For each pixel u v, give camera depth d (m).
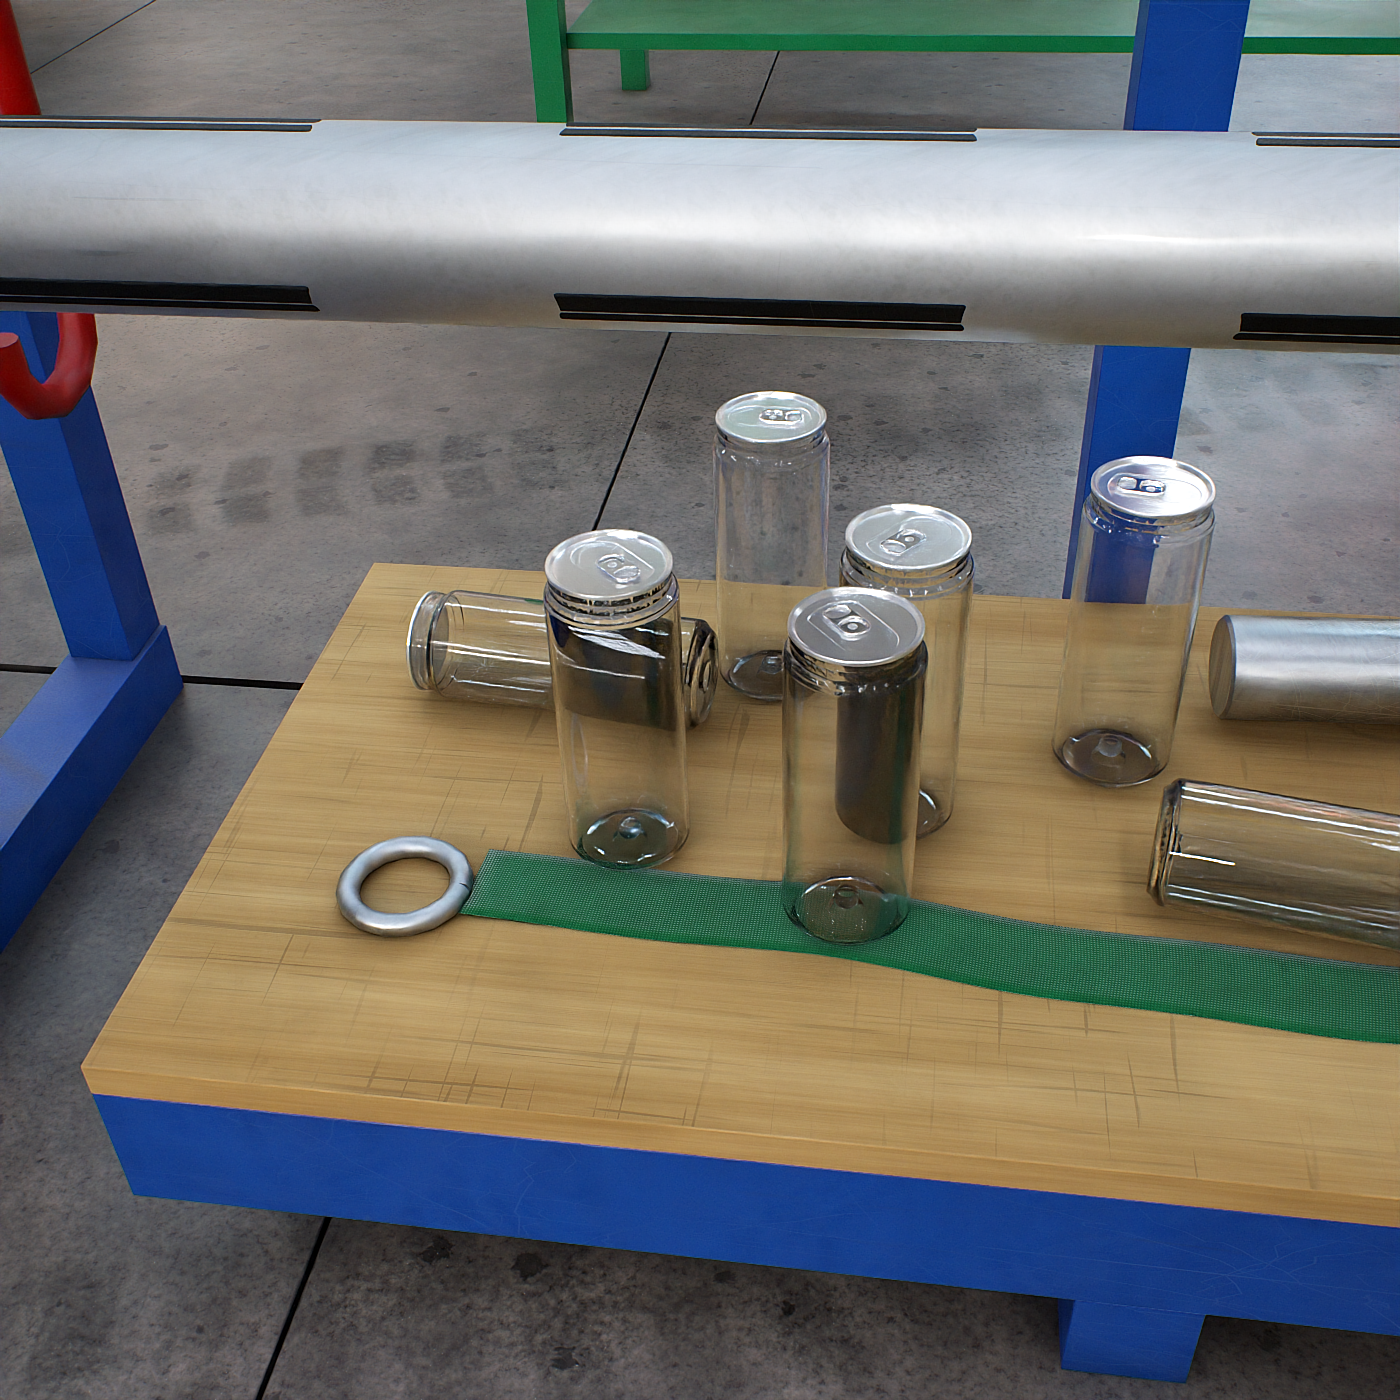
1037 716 0.928
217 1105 0.740
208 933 0.805
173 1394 0.775
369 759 0.915
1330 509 1.417
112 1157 0.890
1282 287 0.527
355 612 1.040
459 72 2.647
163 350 1.775
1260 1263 0.697
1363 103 2.360
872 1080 0.716
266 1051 0.741
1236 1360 0.772
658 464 1.524
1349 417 1.557
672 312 0.570
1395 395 1.592
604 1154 0.719
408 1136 0.732
